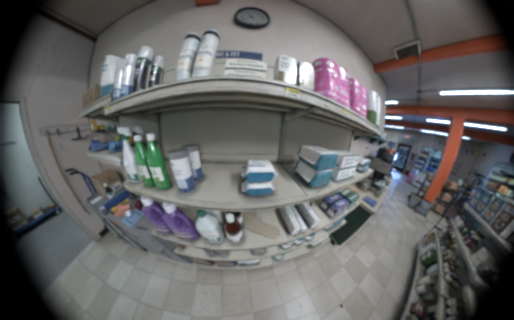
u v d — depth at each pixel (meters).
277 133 0.577
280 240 0.384
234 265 0.510
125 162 0.146
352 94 0.287
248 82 0.179
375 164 0.706
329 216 0.510
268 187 0.296
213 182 0.350
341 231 0.697
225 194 0.294
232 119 0.501
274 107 0.393
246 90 0.180
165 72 0.300
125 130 0.135
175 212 0.261
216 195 0.280
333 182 0.389
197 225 0.276
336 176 0.382
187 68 0.155
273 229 0.458
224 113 0.482
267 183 0.297
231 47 0.398
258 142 0.569
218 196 0.278
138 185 0.177
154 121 0.345
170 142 0.444
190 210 0.484
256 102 0.374
